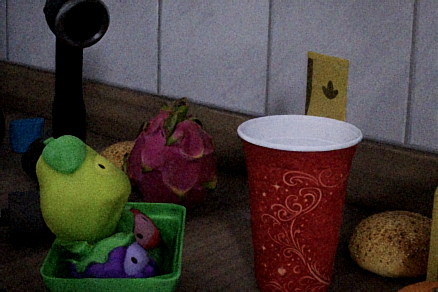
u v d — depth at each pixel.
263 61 0.686
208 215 0.590
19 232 0.501
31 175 0.656
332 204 0.434
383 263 0.474
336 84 0.497
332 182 0.427
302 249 0.433
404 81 0.596
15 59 0.946
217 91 0.726
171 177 0.547
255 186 0.439
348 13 0.623
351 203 0.627
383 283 0.474
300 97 0.664
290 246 0.433
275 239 0.435
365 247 0.484
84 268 0.374
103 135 0.829
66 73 0.585
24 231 0.502
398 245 0.474
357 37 0.620
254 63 0.693
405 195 0.593
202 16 0.728
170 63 0.764
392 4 0.596
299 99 0.665
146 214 0.472
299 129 0.487
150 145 0.543
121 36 0.808
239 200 0.629
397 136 0.606
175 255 0.414
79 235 0.391
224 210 0.603
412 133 0.597
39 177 0.397
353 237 0.501
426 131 0.588
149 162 0.544
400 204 0.596
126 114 0.798
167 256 0.439
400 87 0.599
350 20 0.622
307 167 0.417
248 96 0.702
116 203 0.397
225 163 0.713
